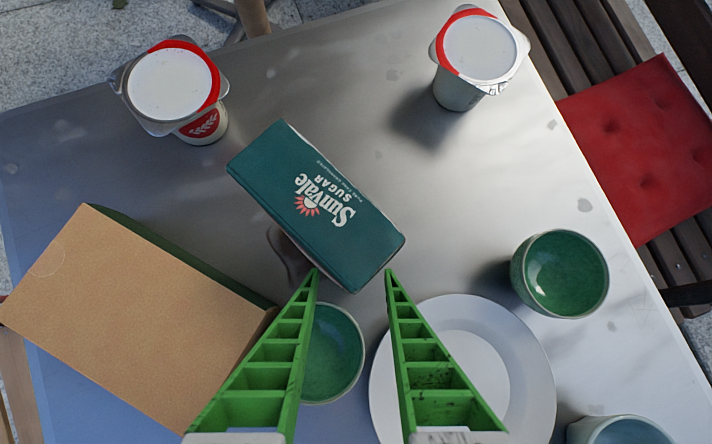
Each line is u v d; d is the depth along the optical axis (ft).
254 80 1.189
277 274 1.054
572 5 2.492
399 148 1.164
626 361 1.056
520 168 1.173
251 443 0.323
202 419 0.346
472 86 1.030
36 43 3.794
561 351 1.051
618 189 2.043
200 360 0.807
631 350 1.063
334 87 1.200
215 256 1.056
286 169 0.520
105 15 3.913
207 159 1.120
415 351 0.458
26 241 1.035
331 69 1.214
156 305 0.828
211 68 0.949
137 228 0.903
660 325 1.085
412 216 1.116
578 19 2.469
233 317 0.831
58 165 1.089
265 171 0.518
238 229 1.077
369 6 1.281
